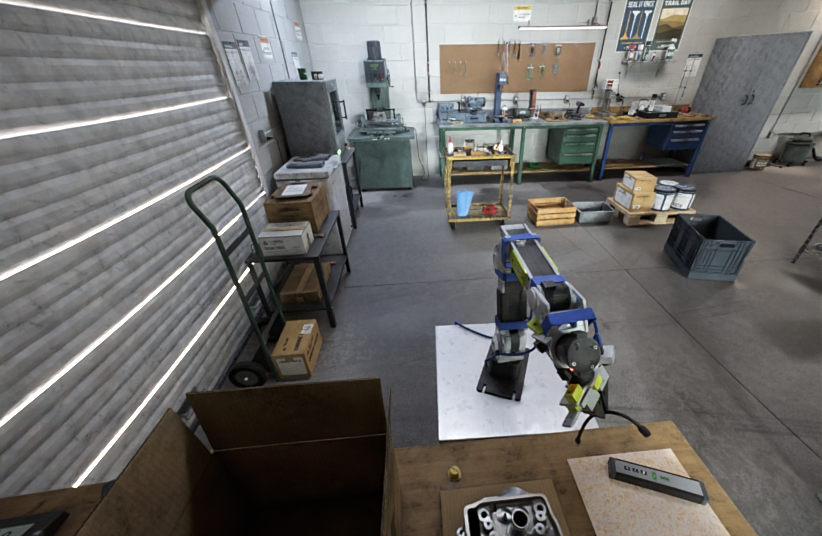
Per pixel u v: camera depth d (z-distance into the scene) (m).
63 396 1.250
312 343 2.191
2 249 1.131
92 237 1.389
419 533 0.661
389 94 5.011
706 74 5.209
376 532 0.659
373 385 0.549
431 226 3.998
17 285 1.146
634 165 5.462
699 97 5.346
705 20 4.913
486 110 5.219
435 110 5.185
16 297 1.146
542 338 0.647
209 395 0.526
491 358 0.977
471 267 3.222
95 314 1.376
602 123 4.833
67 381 1.260
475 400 0.963
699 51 5.112
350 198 3.783
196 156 2.052
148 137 1.709
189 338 1.865
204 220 1.532
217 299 2.136
